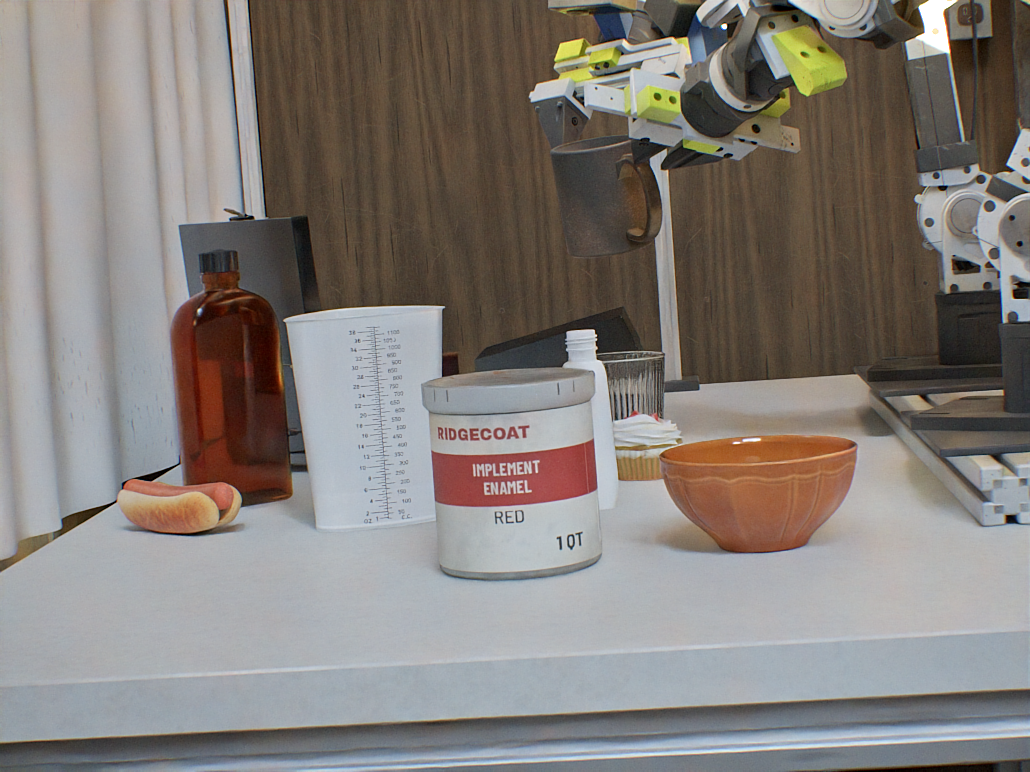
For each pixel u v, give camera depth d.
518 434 1.253
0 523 1.485
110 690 1.077
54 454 1.613
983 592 1.129
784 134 1.700
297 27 2.830
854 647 1.046
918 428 1.481
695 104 1.616
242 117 2.353
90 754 1.092
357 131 2.836
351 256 2.856
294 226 1.732
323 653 1.098
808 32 1.543
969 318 1.819
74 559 1.462
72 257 1.709
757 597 1.161
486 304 2.842
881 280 2.779
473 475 1.262
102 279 1.765
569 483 1.269
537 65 2.800
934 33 1.806
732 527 1.281
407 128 2.828
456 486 1.271
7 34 1.583
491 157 2.820
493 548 1.262
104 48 1.884
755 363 2.810
